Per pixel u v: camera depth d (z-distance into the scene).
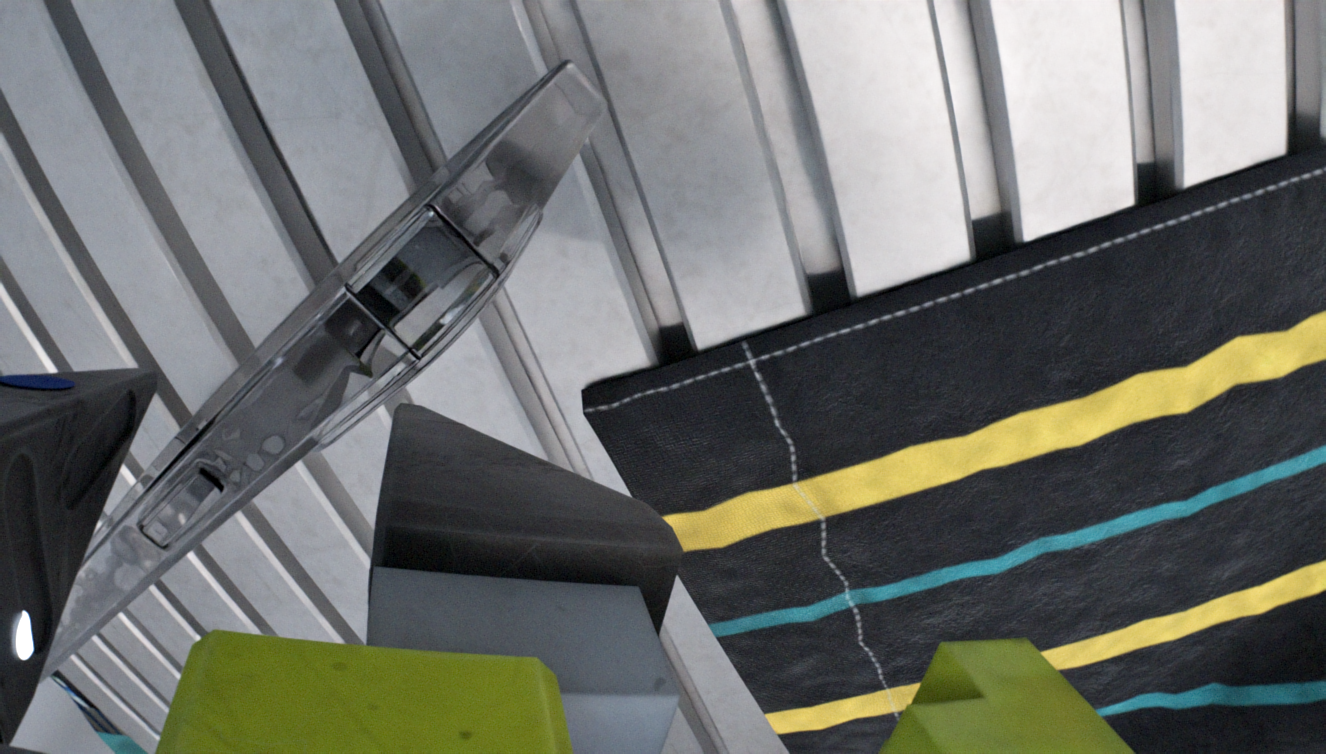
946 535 0.181
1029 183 0.138
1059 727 0.060
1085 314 0.145
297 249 0.166
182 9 0.138
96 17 0.136
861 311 0.154
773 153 0.149
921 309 0.150
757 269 0.155
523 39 0.134
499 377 0.177
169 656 0.282
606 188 0.160
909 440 0.167
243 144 0.153
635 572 0.068
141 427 0.202
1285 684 0.177
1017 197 0.140
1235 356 0.145
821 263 0.165
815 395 0.163
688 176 0.146
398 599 0.059
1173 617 0.191
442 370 0.177
